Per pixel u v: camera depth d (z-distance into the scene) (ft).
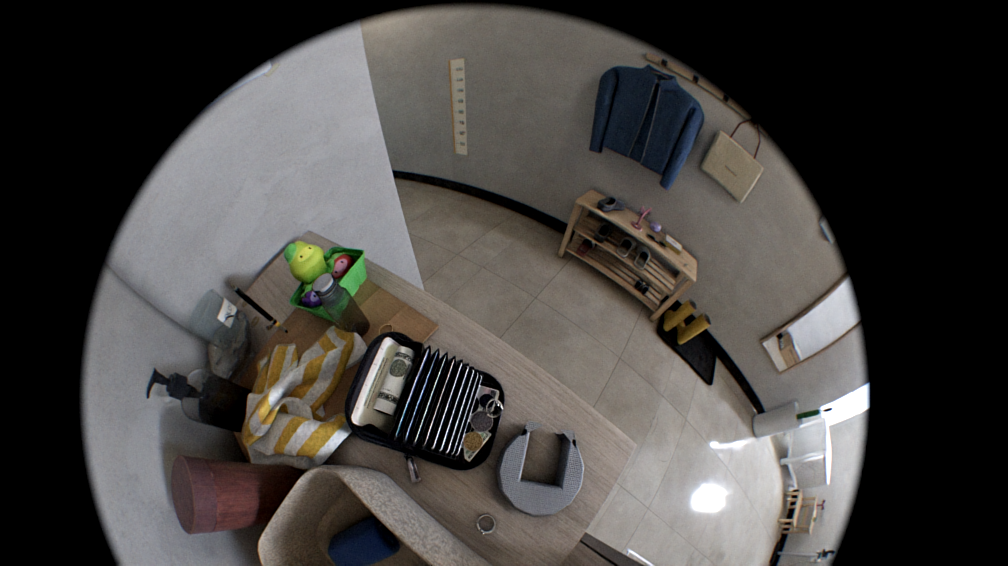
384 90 2.300
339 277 0.890
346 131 0.863
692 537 2.852
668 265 3.460
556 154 2.978
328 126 0.717
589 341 3.925
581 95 1.409
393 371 0.696
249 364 0.940
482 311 4.089
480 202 5.143
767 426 2.832
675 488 3.166
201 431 0.615
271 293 1.074
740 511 2.829
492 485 0.791
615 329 4.004
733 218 1.503
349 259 0.890
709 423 3.462
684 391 3.658
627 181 2.612
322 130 0.716
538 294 4.202
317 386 0.826
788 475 2.776
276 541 0.484
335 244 1.155
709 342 3.846
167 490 0.266
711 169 1.088
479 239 4.652
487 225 4.811
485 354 0.922
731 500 2.949
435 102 2.632
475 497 0.781
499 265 4.409
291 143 0.634
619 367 3.790
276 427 0.739
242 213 0.766
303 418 0.749
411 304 0.994
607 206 2.843
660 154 1.562
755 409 3.471
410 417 0.713
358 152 1.118
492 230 4.751
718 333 3.489
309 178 1.008
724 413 3.506
